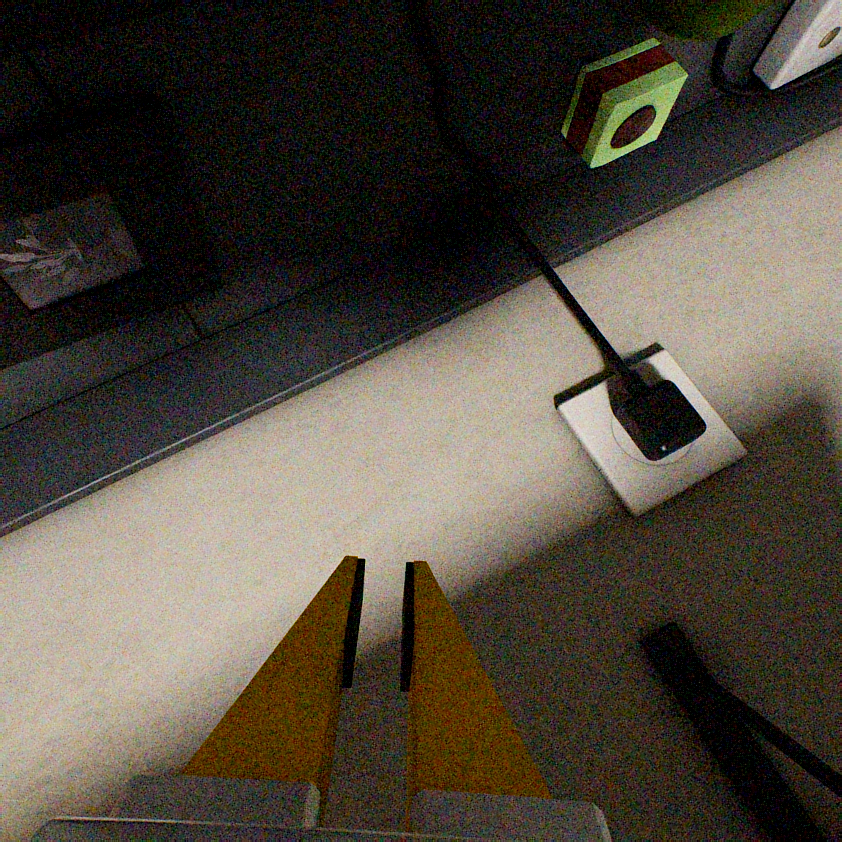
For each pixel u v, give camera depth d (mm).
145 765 346
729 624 374
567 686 361
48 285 313
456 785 95
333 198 365
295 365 410
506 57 341
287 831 68
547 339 436
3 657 364
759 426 416
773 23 444
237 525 390
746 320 442
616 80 375
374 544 387
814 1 420
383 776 345
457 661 124
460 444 409
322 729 104
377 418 415
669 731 354
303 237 381
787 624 374
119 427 394
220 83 271
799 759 285
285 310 423
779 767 350
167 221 311
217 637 368
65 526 389
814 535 392
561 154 446
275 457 405
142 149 272
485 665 364
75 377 387
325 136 324
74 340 350
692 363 431
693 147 472
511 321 441
